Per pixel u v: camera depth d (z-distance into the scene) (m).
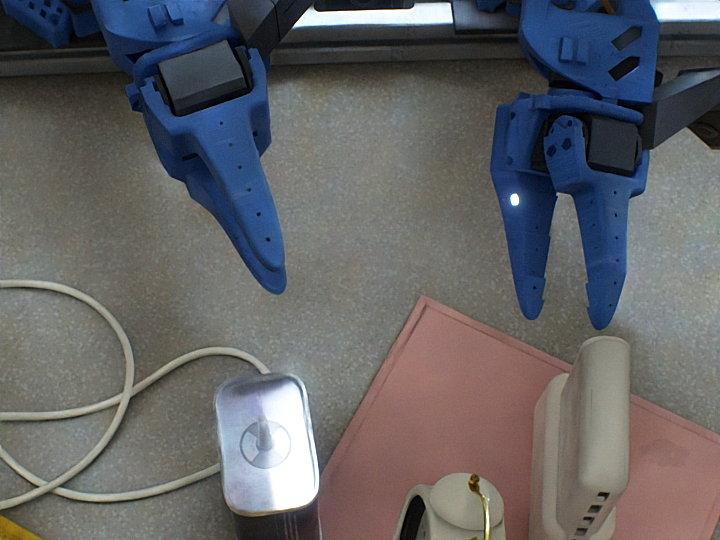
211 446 0.768
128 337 0.799
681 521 0.752
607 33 0.590
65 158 0.859
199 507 0.750
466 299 0.819
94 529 0.741
